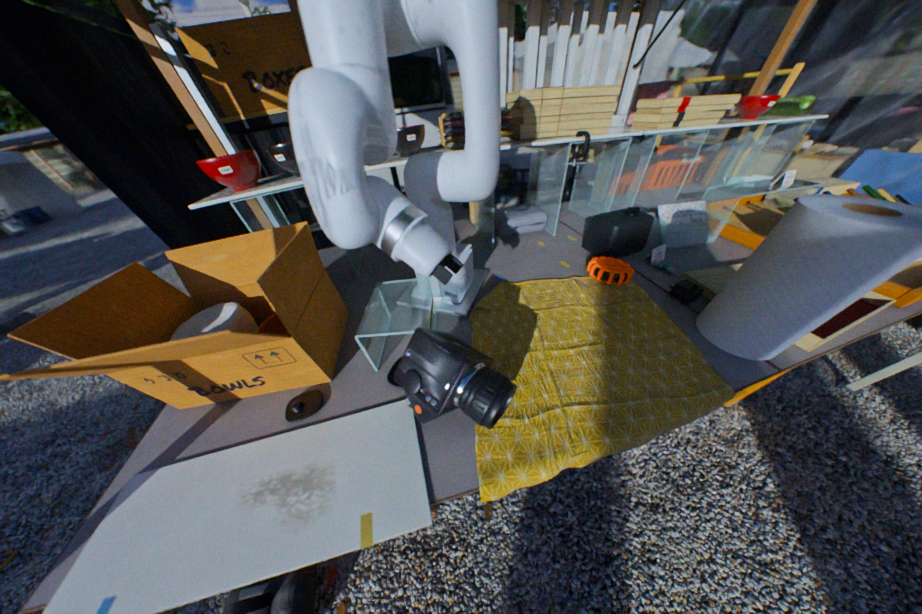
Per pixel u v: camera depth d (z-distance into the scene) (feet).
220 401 1.286
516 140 1.889
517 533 2.231
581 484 2.479
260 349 1.063
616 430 0.976
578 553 2.078
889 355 3.074
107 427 3.531
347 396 1.255
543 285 1.794
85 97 1.343
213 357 1.043
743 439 2.579
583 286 1.711
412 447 1.016
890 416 2.518
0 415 3.912
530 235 2.449
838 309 0.862
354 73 0.668
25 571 2.223
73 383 4.384
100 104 1.418
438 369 0.903
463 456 0.986
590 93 1.680
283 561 0.753
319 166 0.695
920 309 1.248
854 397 2.768
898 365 2.410
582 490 2.438
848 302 0.834
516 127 1.827
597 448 0.942
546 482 2.538
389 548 2.255
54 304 7.411
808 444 2.426
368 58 0.669
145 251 10.674
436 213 1.351
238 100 1.838
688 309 1.464
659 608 1.754
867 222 0.689
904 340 3.264
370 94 0.705
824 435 2.513
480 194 1.175
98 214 22.266
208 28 1.542
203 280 1.424
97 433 3.477
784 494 2.157
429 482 0.923
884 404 2.655
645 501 2.305
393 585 2.045
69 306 0.947
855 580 1.686
